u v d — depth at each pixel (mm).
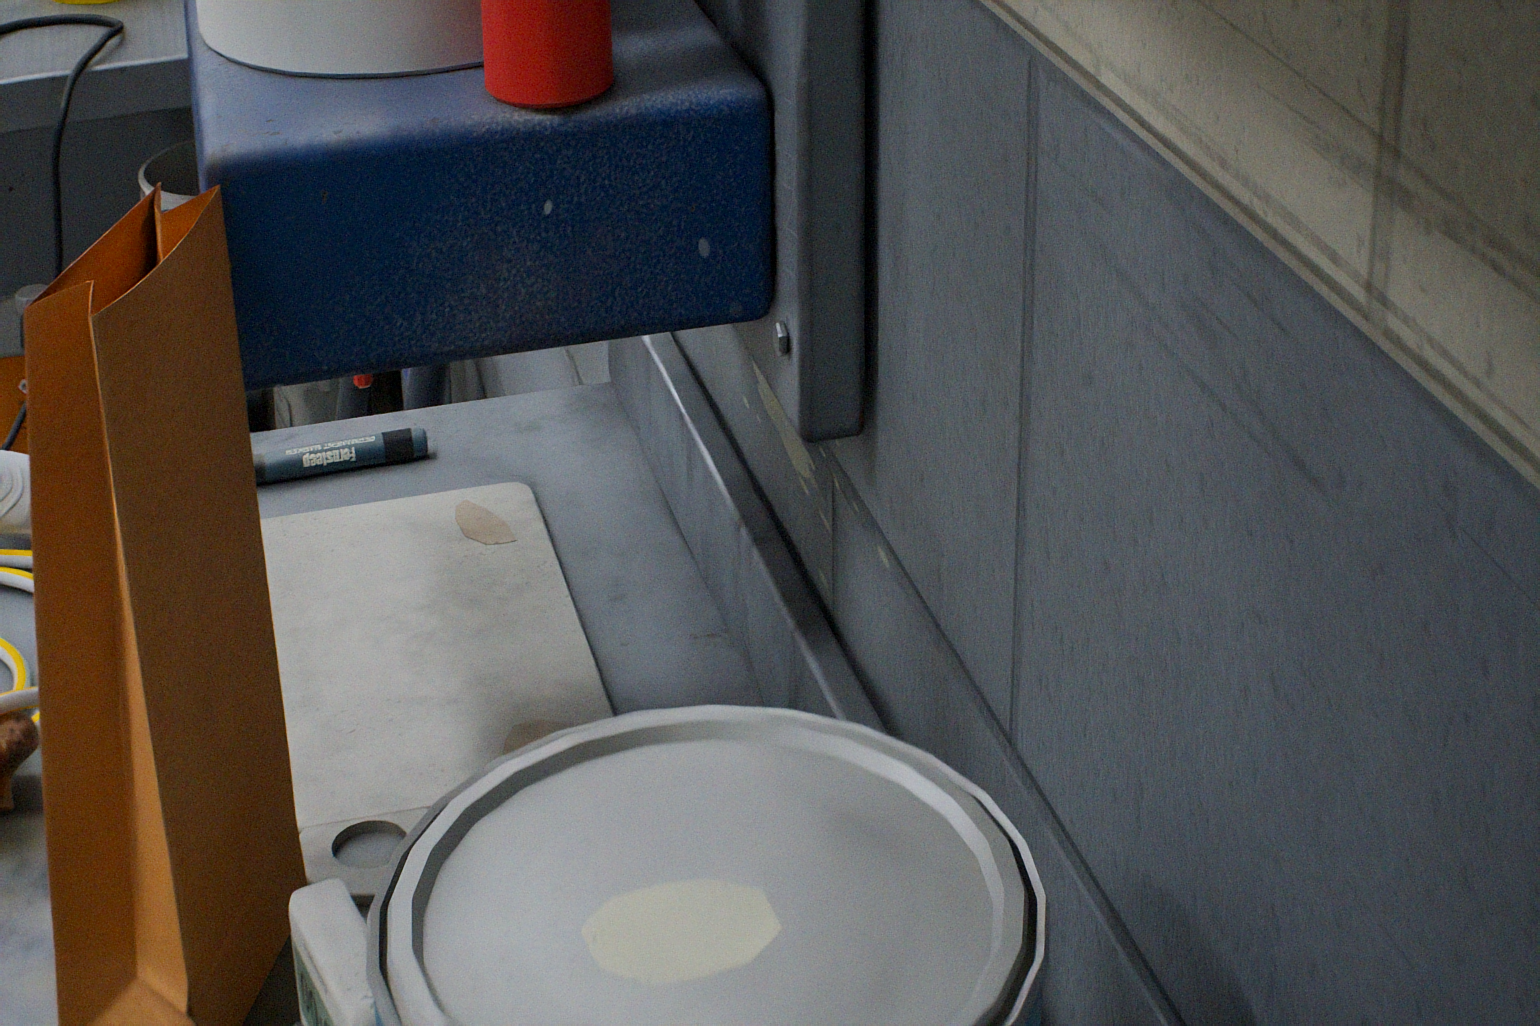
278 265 816
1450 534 470
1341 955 538
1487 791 465
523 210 833
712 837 585
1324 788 539
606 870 574
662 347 1184
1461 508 464
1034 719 734
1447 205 456
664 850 581
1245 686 577
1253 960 588
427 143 816
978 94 721
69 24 1945
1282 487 544
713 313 868
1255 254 545
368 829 945
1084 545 675
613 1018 526
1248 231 547
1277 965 574
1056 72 655
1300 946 560
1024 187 691
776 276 873
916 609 847
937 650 827
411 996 528
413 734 997
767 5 842
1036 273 689
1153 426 616
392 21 852
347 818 944
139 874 798
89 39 1904
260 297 818
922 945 548
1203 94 562
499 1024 526
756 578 1004
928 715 846
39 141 3222
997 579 755
